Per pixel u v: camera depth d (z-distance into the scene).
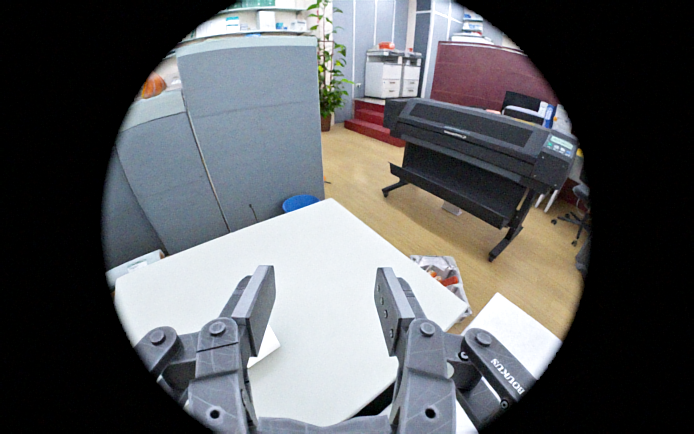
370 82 4.897
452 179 1.855
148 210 1.229
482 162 1.428
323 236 0.525
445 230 1.895
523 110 1.804
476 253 1.662
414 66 4.876
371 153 3.477
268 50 1.194
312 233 0.534
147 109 0.975
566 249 1.672
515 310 0.411
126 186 1.173
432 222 1.989
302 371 0.290
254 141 1.439
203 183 1.371
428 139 1.691
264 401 0.256
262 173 1.589
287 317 0.357
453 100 3.213
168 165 1.189
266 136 1.470
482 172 1.624
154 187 1.194
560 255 1.616
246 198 1.614
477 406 0.061
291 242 0.507
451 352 0.067
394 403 0.061
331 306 0.375
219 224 1.581
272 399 0.258
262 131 1.437
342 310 0.369
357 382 0.279
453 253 1.665
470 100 2.999
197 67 1.027
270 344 0.288
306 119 1.578
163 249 1.519
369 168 2.986
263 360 0.299
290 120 1.512
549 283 1.393
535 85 2.200
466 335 0.068
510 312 0.408
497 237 1.817
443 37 4.765
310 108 1.551
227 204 1.547
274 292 0.109
